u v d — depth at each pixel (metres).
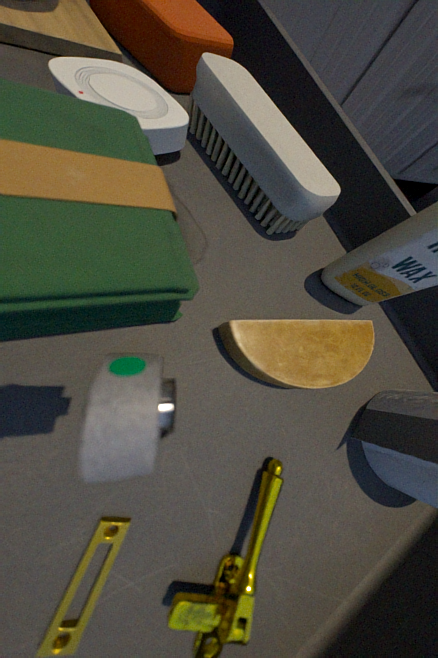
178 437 0.131
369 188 0.222
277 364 0.141
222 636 0.095
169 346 0.147
